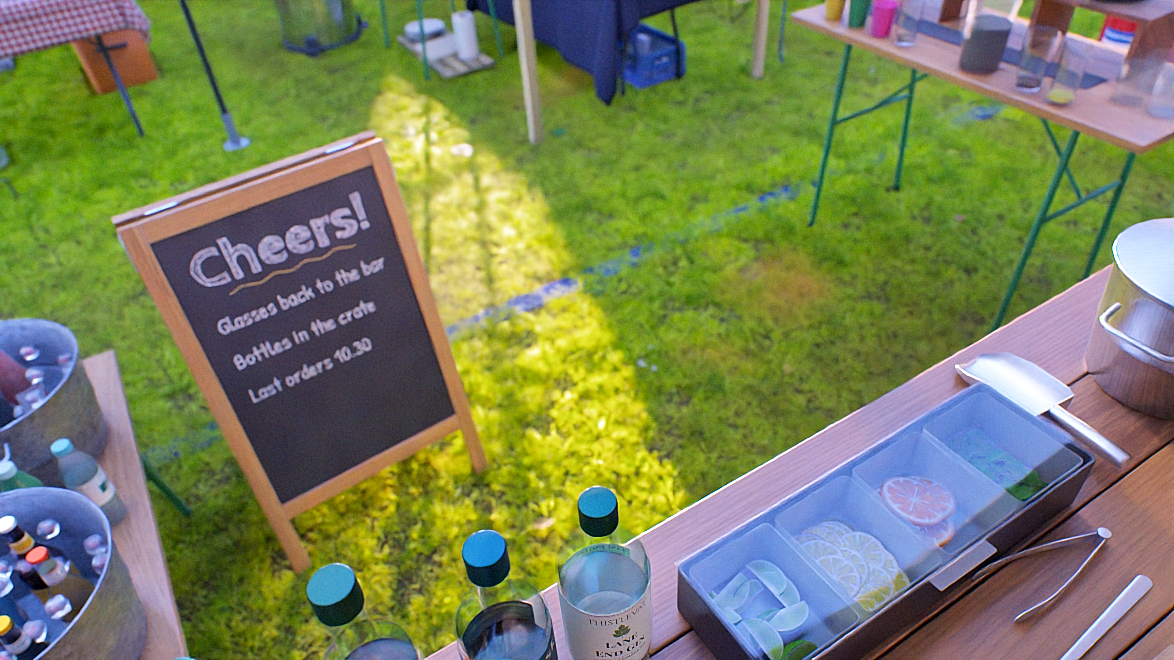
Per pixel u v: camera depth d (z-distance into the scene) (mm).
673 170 3412
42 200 3549
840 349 2502
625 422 2332
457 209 3287
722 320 2662
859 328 2590
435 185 3463
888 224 3001
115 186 3585
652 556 888
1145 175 3164
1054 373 1066
